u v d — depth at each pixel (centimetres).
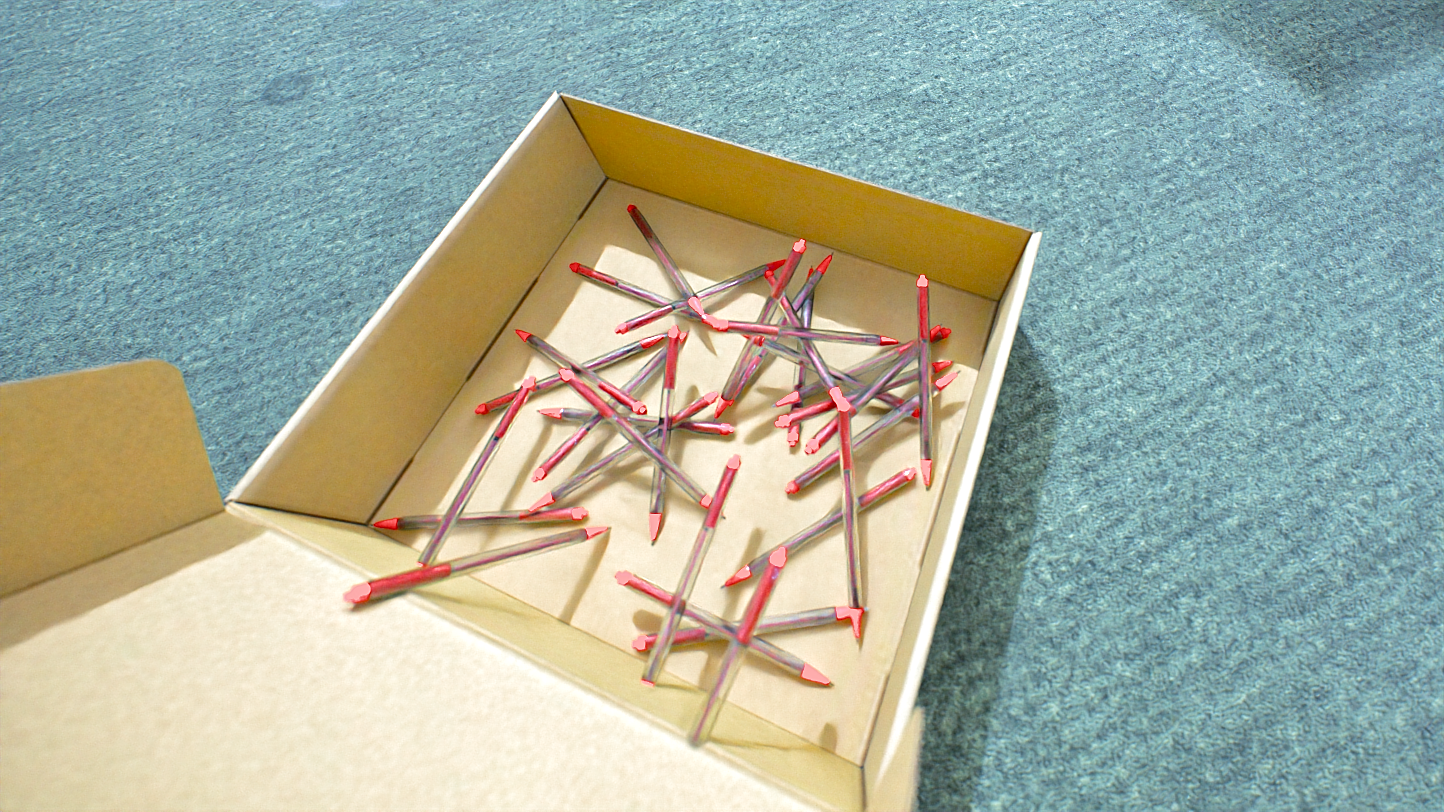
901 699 26.2
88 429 24.2
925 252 43.4
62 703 20.6
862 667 34.8
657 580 37.2
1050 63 56.9
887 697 32.0
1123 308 45.0
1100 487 39.1
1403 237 47.1
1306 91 54.4
